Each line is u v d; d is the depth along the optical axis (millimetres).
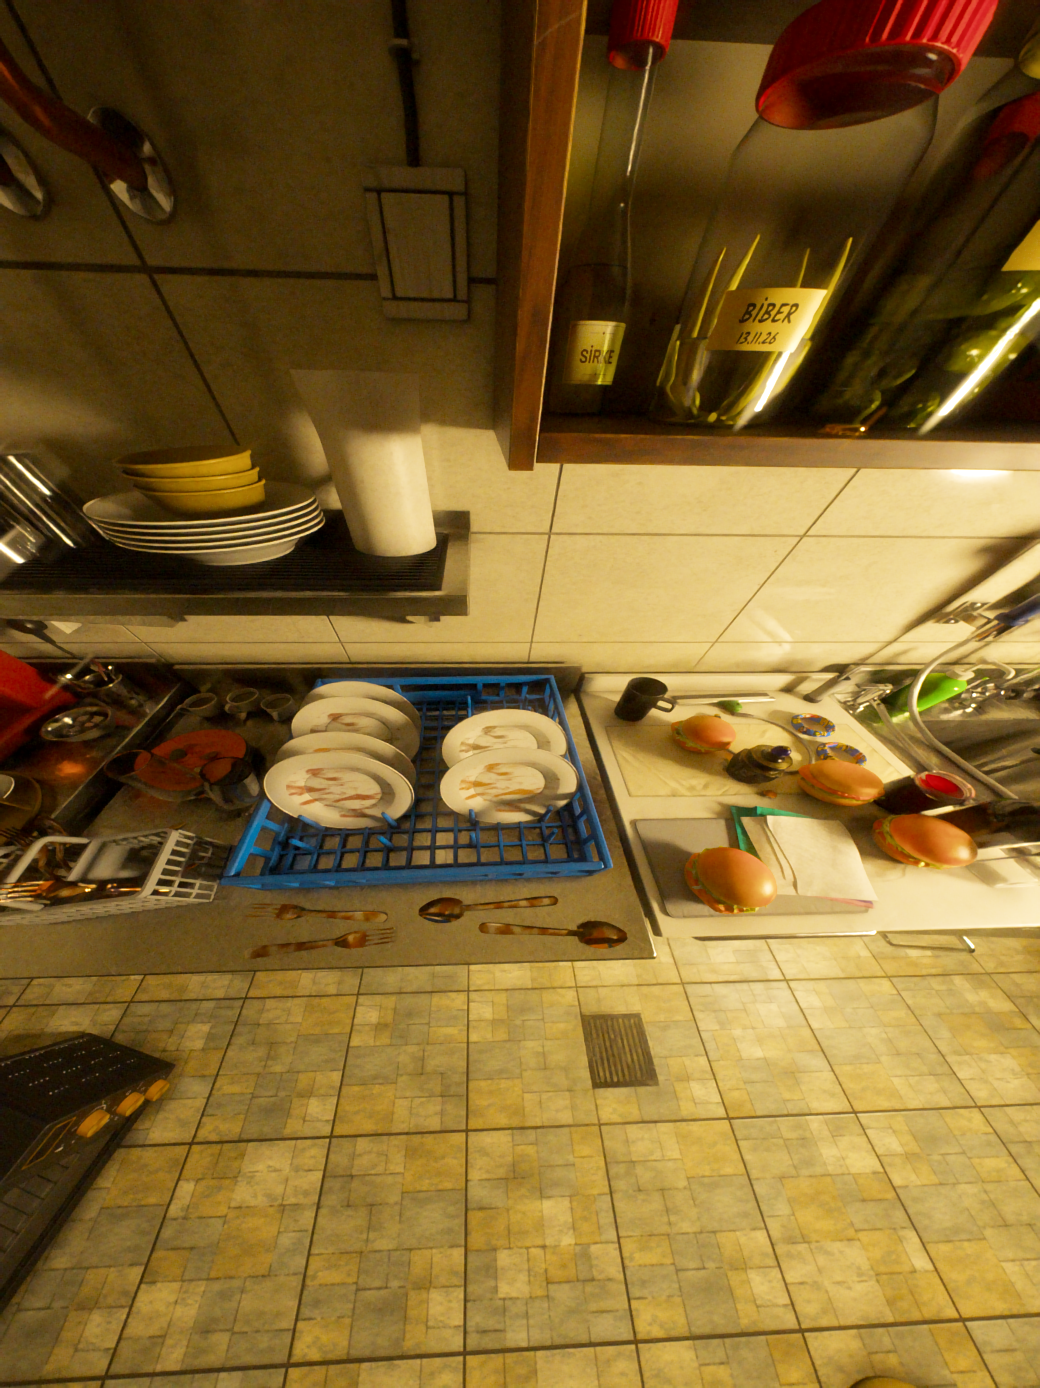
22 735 618
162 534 328
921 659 803
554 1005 1019
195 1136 833
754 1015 1010
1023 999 1047
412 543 400
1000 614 614
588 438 217
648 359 356
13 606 352
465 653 746
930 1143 844
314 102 243
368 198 271
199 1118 853
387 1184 788
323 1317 675
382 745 492
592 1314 682
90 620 497
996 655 796
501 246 248
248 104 243
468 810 545
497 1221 755
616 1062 935
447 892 501
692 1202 777
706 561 566
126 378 362
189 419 392
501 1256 725
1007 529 530
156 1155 811
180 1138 830
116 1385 627
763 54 231
